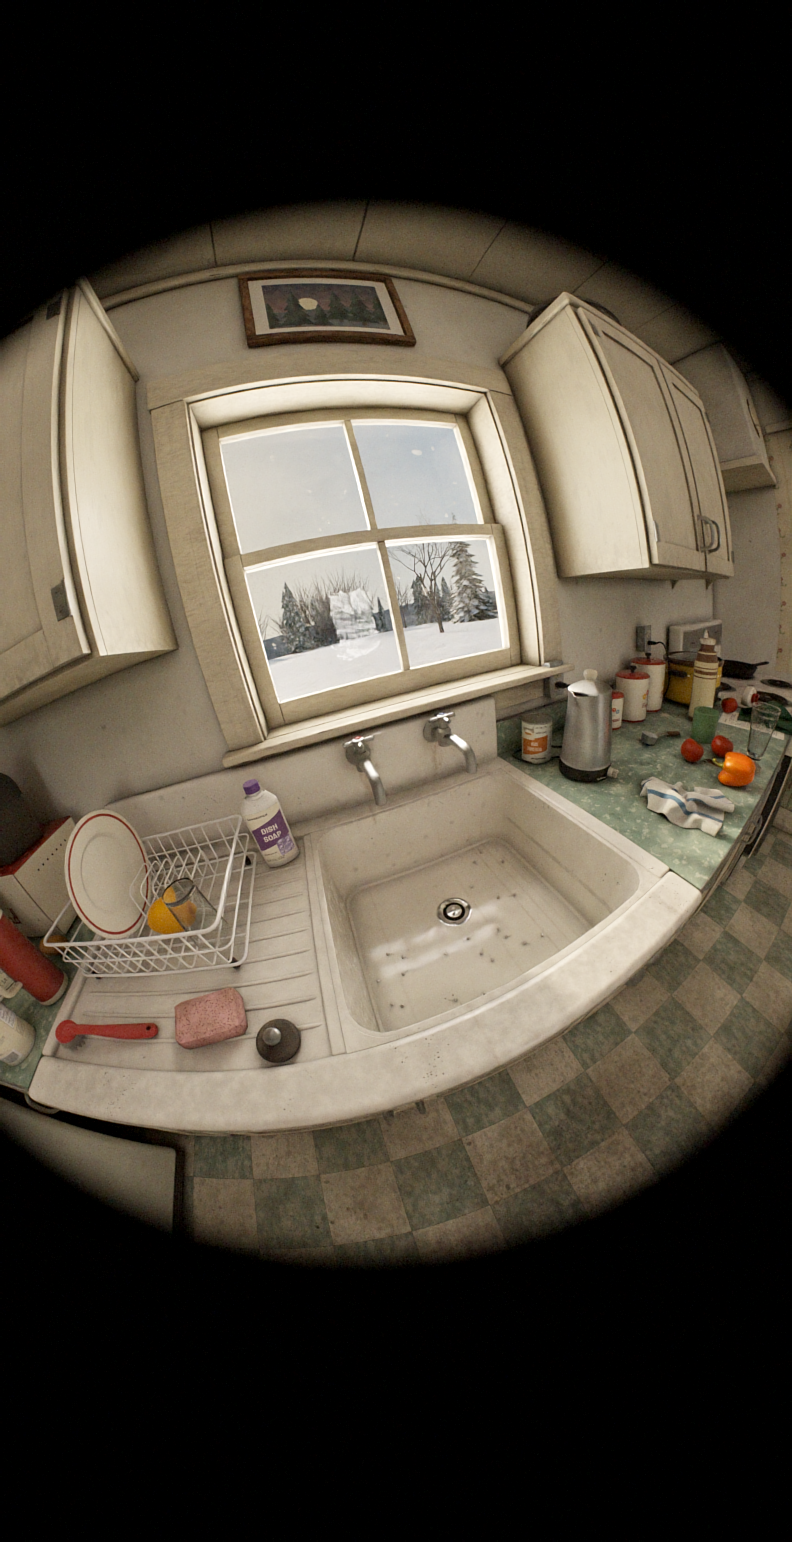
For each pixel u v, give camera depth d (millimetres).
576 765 598
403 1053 222
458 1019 248
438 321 378
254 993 325
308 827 691
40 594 222
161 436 381
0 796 371
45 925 370
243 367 356
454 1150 360
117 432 289
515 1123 390
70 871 311
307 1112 166
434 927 576
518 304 336
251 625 659
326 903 473
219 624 557
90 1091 137
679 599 892
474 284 298
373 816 689
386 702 746
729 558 501
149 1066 201
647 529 406
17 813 406
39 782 546
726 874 726
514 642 833
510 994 257
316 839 647
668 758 556
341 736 699
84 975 302
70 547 231
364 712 710
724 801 357
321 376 408
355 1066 215
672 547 417
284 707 739
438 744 677
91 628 273
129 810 604
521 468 574
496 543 724
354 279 275
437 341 409
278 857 579
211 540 511
